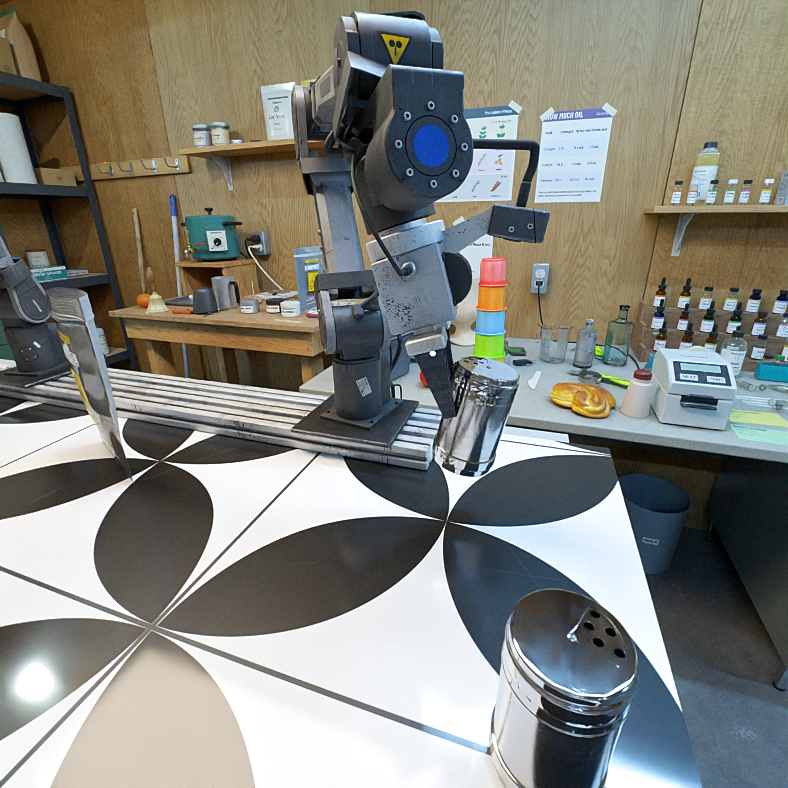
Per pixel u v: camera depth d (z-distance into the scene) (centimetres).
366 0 142.3
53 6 182.8
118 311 156.3
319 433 52.8
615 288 148.8
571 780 19.1
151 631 31.0
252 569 36.7
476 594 33.9
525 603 21.4
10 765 23.0
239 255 180.6
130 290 229.3
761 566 122.3
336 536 40.5
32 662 28.7
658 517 139.3
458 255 33.0
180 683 27.4
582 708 17.2
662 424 94.8
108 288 234.6
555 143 139.1
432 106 24.3
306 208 177.4
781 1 109.5
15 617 32.1
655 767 22.8
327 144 30.9
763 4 110.9
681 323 136.2
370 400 54.4
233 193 186.5
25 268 70.1
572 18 125.8
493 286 112.4
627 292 148.0
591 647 19.1
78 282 208.2
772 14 111.0
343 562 37.4
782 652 107.6
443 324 38.6
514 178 147.1
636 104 128.2
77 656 29.2
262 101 159.7
